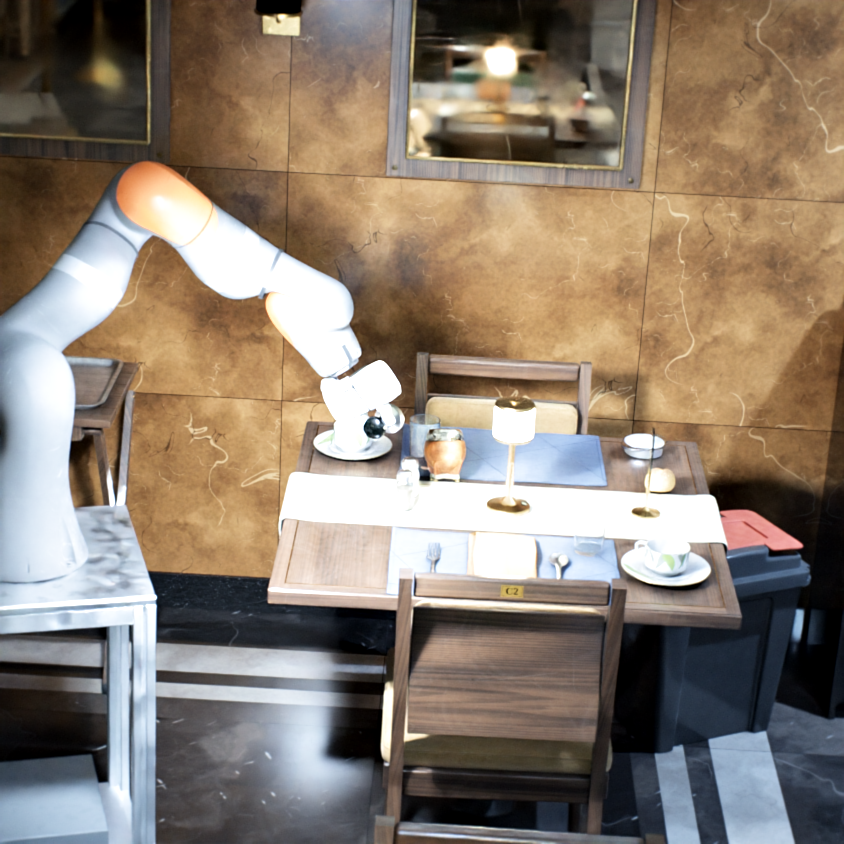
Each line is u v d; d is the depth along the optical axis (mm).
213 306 5156
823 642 5167
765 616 4845
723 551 4148
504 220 5055
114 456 5310
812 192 5009
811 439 5241
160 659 5172
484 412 4783
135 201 3749
